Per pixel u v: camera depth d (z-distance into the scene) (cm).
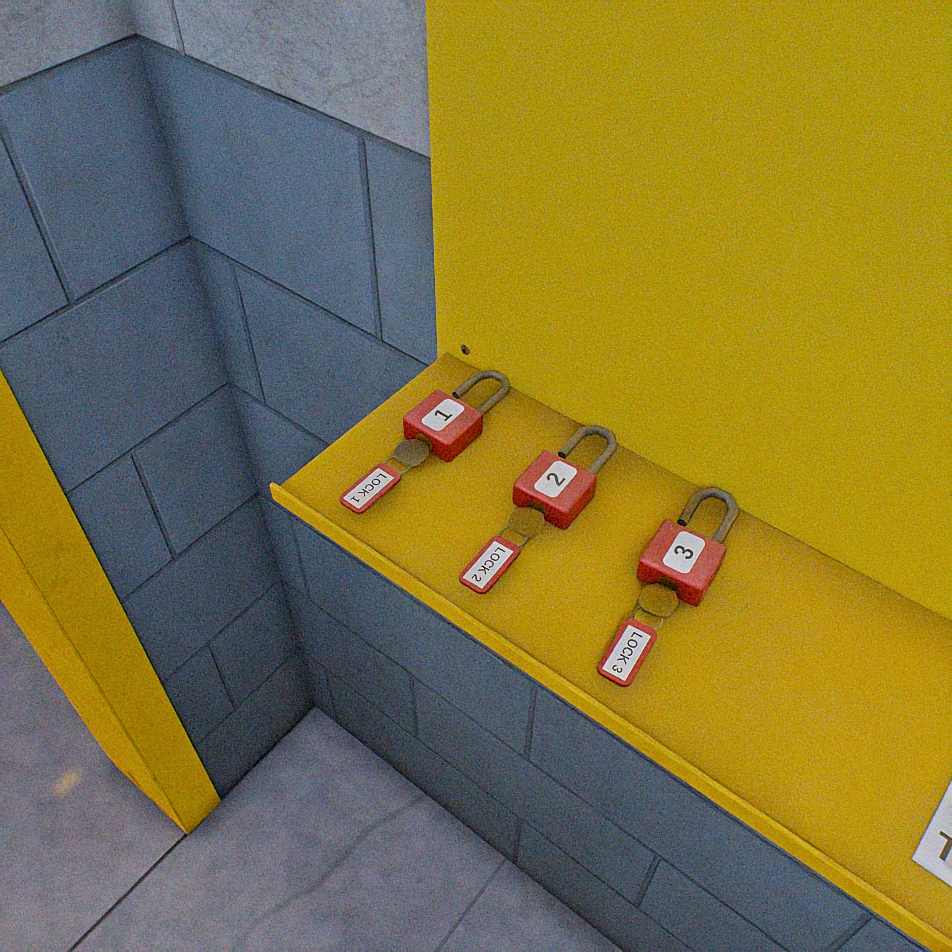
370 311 81.5
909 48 40.0
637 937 134.8
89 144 80.1
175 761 139.4
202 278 97.7
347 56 64.4
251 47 70.3
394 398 70.9
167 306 96.0
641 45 47.8
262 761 162.6
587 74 50.9
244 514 124.2
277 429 108.5
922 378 49.1
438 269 69.2
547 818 128.9
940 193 42.8
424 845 153.0
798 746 52.0
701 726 52.8
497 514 63.2
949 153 41.5
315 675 158.3
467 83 56.7
